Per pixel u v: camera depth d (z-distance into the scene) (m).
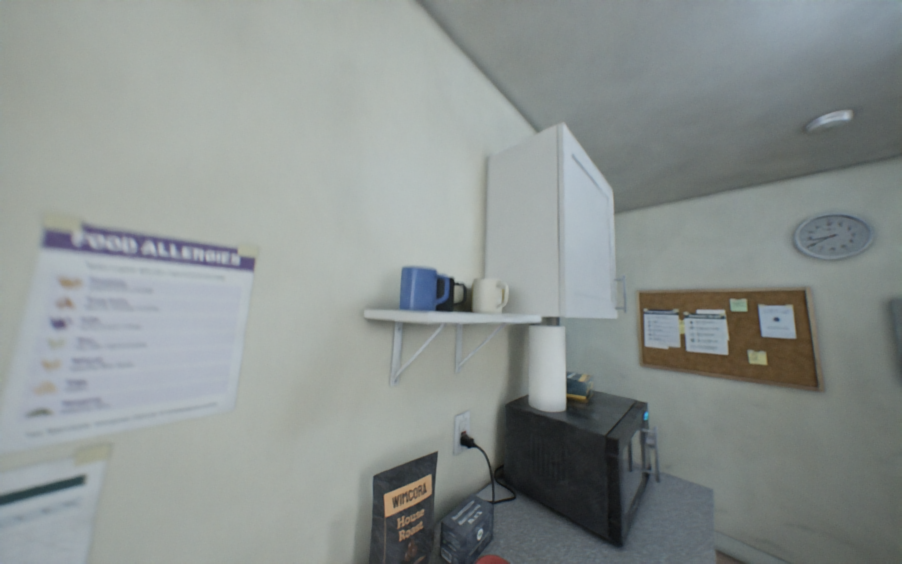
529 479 0.850
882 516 1.381
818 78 1.030
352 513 0.586
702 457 1.858
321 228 0.576
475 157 0.994
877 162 1.520
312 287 0.556
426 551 0.572
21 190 0.324
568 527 0.741
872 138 1.344
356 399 0.609
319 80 0.593
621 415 0.872
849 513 1.447
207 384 0.431
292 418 0.515
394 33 0.754
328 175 0.594
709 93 1.117
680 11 0.825
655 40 0.914
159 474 0.389
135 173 0.390
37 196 0.331
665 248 2.146
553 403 0.881
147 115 0.403
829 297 1.576
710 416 1.855
